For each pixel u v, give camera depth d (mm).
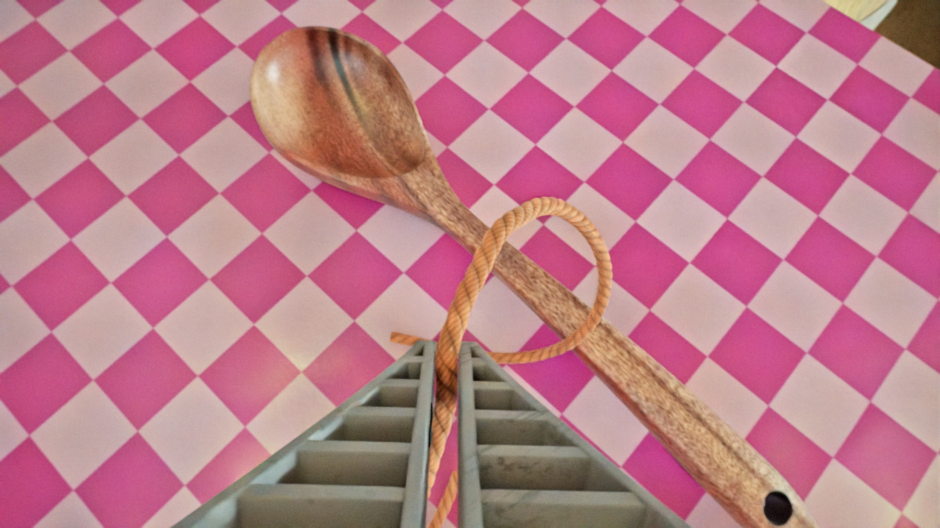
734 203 295
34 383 260
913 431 256
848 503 246
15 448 250
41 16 332
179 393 259
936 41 1493
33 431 252
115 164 299
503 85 319
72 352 265
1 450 249
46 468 247
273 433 253
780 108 315
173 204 291
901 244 288
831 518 244
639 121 311
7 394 258
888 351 269
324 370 263
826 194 297
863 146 307
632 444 253
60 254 281
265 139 305
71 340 267
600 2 340
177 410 256
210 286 276
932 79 323
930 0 1540
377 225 288
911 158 305
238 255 282
